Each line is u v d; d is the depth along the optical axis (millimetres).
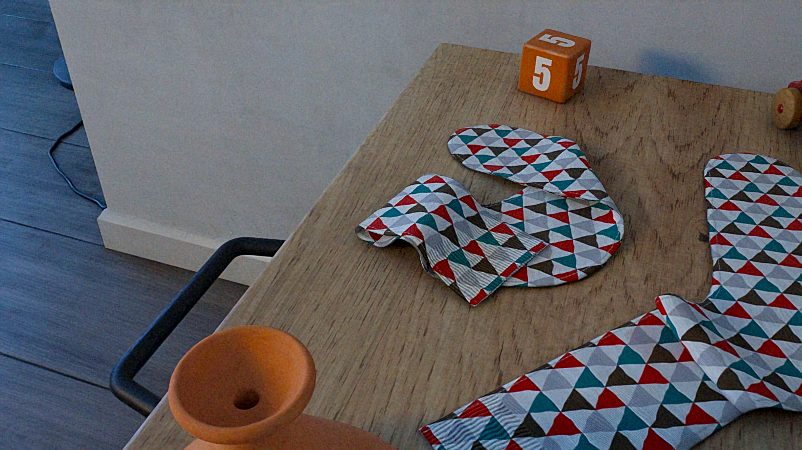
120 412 925
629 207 498
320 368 381
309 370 207
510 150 550
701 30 692
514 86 642
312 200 990
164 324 412
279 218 1031
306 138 932
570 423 351
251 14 854
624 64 736
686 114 605
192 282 439
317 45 847
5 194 1303
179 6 882
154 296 1096
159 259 1156
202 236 1101
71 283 1117
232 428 191
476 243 455
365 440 278
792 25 663
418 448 342
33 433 898
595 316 414
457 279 428
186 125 990
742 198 503
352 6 803
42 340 1022
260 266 1083
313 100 894
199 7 873
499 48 773
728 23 680
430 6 772
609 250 456
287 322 407
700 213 494
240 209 1048
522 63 618
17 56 1764
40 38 1851
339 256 454
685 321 386
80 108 1042
